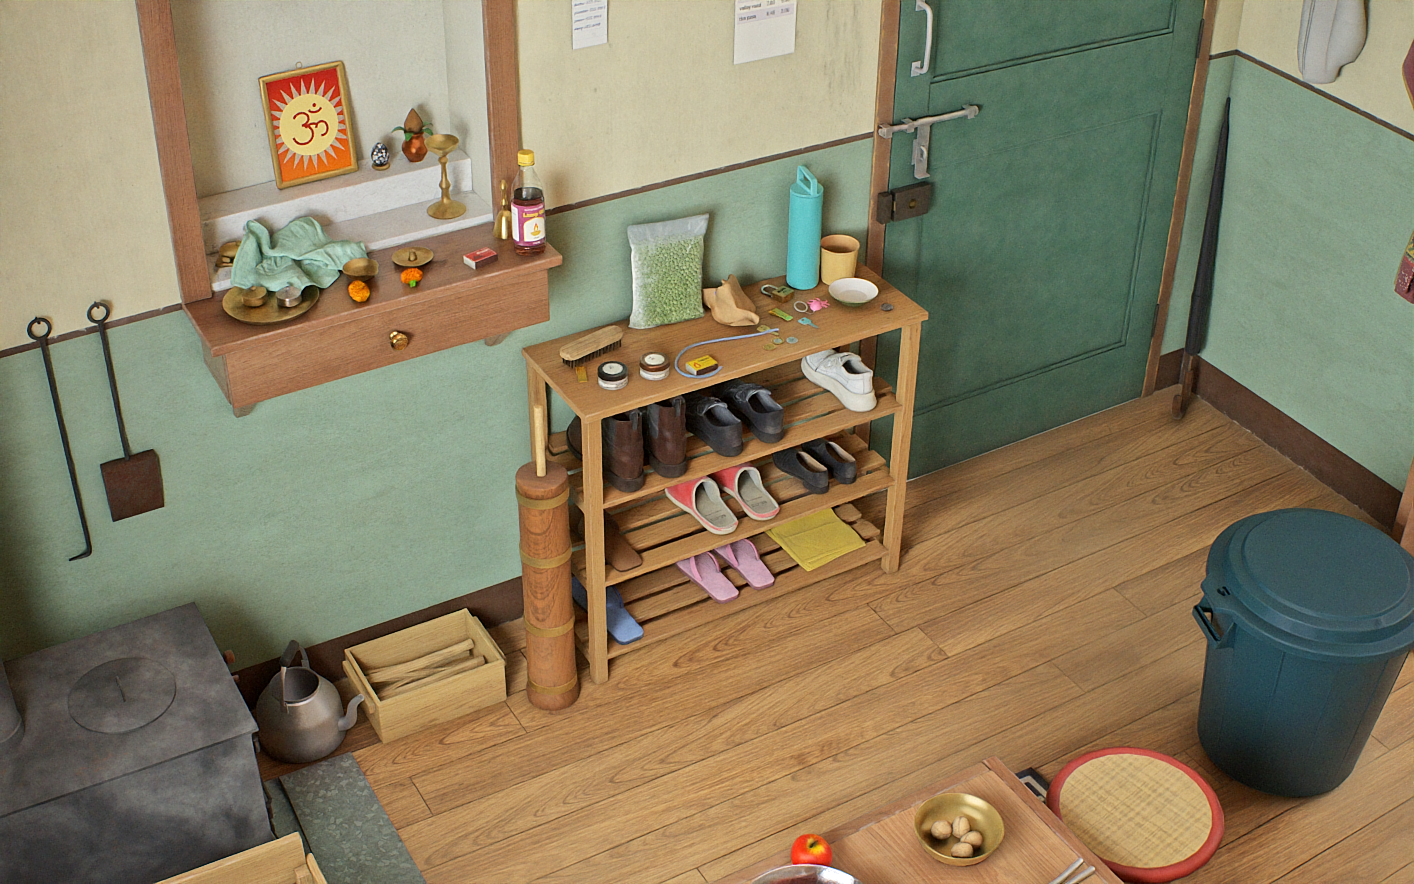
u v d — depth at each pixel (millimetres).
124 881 2853
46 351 2939
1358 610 3146
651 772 3467
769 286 3708
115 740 2792
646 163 3443
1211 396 4635
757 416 3613
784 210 3689
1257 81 4164
